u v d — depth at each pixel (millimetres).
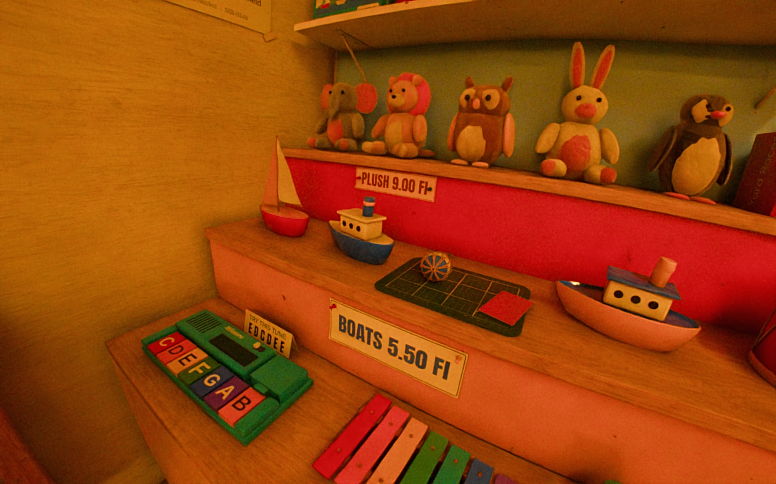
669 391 281
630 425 307
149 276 608
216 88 642
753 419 240
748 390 279
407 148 692
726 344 368
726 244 393
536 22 558
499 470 376
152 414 423
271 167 676
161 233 614
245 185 780
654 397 279
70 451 504
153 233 598
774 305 372
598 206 480
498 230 581
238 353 501
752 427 234
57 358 469
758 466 245
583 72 531
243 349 513
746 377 300
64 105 411
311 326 564
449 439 422
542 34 613
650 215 442
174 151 598
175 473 507
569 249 521
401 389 482
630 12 445
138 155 537
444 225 638
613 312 361
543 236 539
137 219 563
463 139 632
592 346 358
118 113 486
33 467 413
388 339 464
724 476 263
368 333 484
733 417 243
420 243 679
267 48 726
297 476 348
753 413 247
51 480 446
